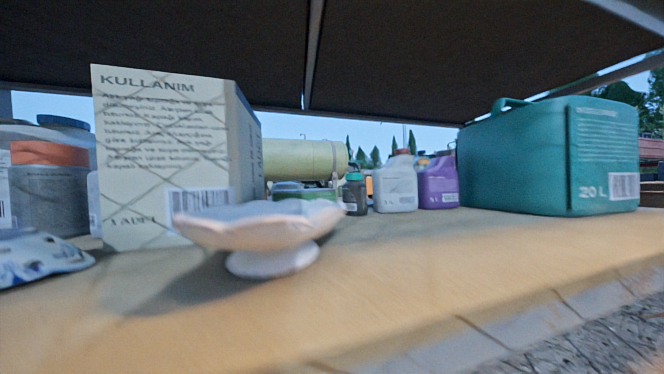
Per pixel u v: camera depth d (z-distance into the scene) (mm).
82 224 261
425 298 100
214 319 88
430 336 85
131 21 275
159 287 118
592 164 297
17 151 226
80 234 259
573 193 294
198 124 207
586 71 432
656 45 353
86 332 82
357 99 544
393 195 389
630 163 329
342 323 83
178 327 83
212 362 66
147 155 195
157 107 197
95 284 124
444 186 427
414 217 340
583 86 469
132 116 191
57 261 135
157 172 197
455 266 137
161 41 313
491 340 100
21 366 66
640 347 204
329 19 280
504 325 103
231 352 70
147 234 195
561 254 154
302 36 311
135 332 81
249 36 308
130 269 146
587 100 296
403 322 83
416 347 83
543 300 110
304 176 2150
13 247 122
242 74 410
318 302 99
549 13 280
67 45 317
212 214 167
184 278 129
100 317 91
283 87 468
